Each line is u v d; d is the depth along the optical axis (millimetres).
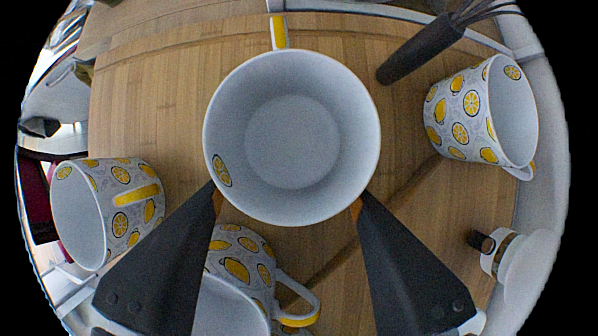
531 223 195
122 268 57
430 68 175
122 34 219
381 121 180
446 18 72
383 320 69
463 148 135
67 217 119
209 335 133
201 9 219
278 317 116
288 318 113
